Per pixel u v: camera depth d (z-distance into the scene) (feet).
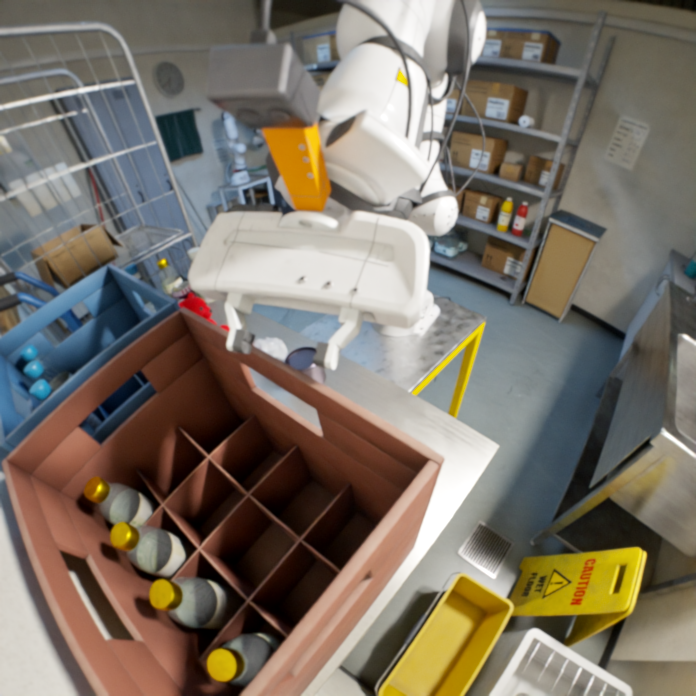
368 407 1.957
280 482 1.394
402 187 0.587
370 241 0.645
